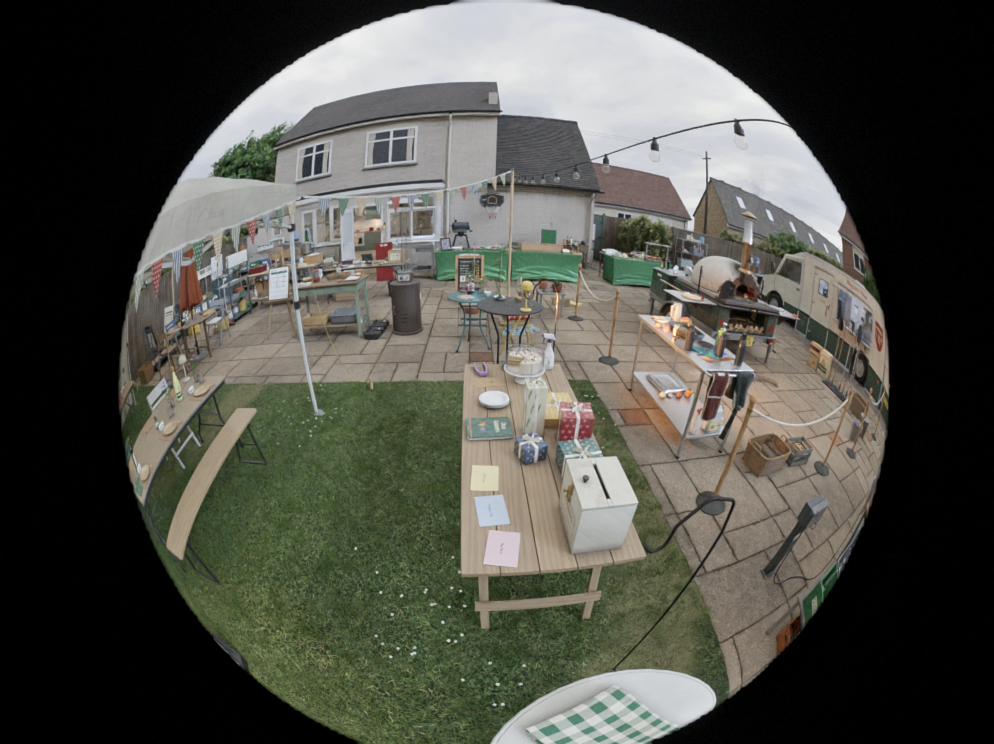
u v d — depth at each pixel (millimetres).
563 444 1754
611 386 4204
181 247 1064
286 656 1199
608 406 3803
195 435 2866
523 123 11254
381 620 1638
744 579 1764
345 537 2157
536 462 1818
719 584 1786
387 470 2809
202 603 1165
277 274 5041
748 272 4550
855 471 2394
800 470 2686
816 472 2605
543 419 1954
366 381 4136
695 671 1216
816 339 6528
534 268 8993
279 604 1538
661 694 542
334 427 3282
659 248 9975
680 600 1740
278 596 1594
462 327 5830
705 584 1814
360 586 1829
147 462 1334
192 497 1601
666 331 3323
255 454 2783
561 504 1488
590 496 1243
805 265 6508
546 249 8901
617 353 5102
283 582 1711
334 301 7404
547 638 1607
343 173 9507
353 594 1766
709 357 2792
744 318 5118
